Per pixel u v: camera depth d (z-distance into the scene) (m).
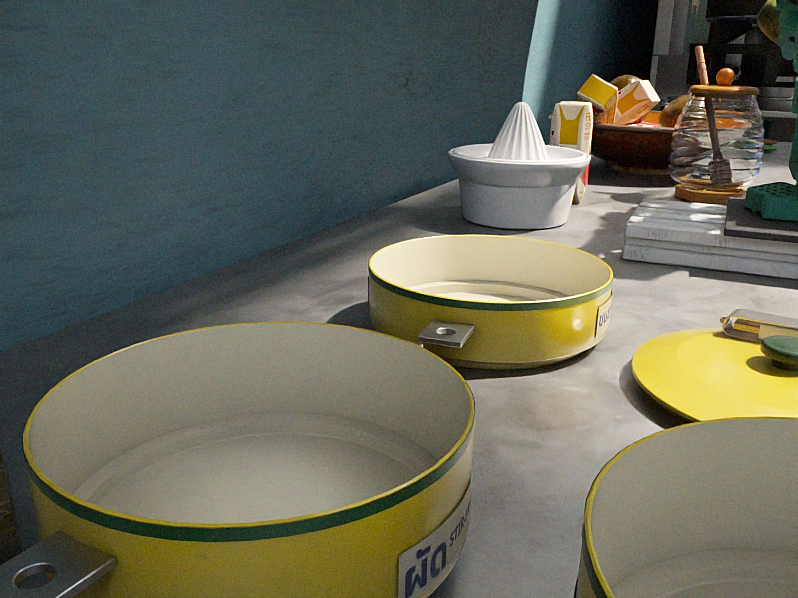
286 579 0.185
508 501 0.276
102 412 0.275
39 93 0.423
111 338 0.423
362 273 0.551
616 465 0.200
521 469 0.297
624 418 0.340
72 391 0.257
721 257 0.565
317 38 0.663
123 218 0.493
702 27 2.194
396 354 0.295
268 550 0.181
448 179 0.986
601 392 0.365
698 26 2.098
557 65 1.369
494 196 0.679
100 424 0.274
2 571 0.179
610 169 1.047
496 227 0.692
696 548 0.235
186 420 0.308
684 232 0.570
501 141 0.700
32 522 0.260
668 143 0.920
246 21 0.574
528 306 0.369
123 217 0.493
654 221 0.595
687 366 0.359
